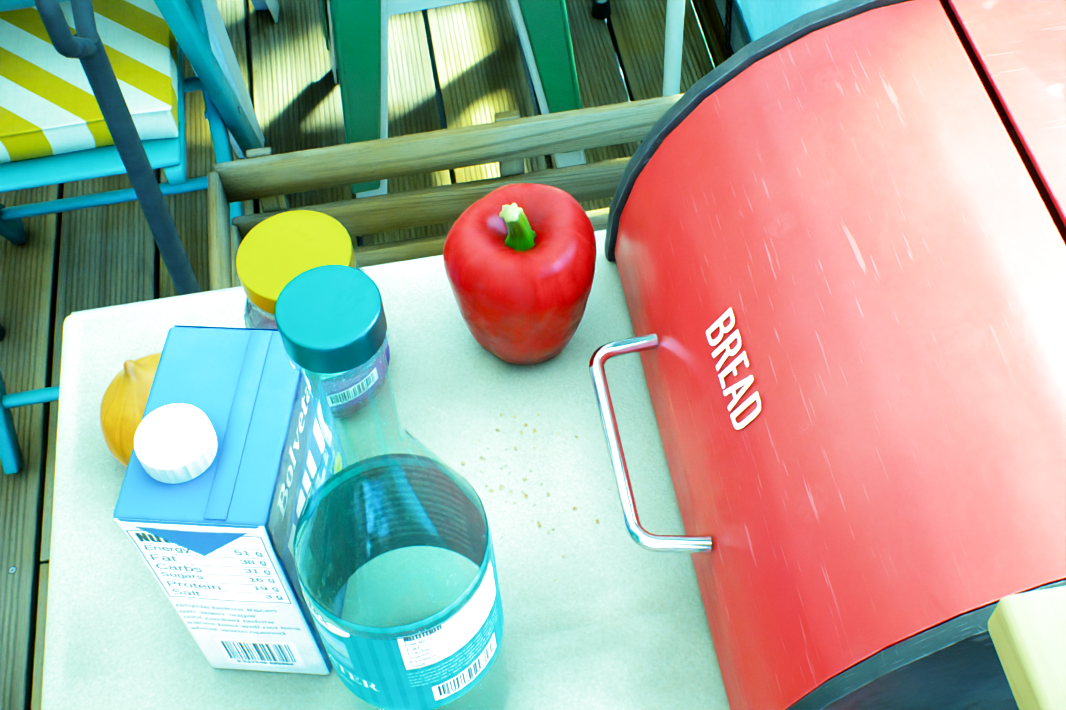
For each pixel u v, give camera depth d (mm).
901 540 516
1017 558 487
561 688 628
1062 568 479
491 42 2142
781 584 558
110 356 754
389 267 783
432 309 763
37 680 1545
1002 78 606
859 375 555
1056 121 589
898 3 648
